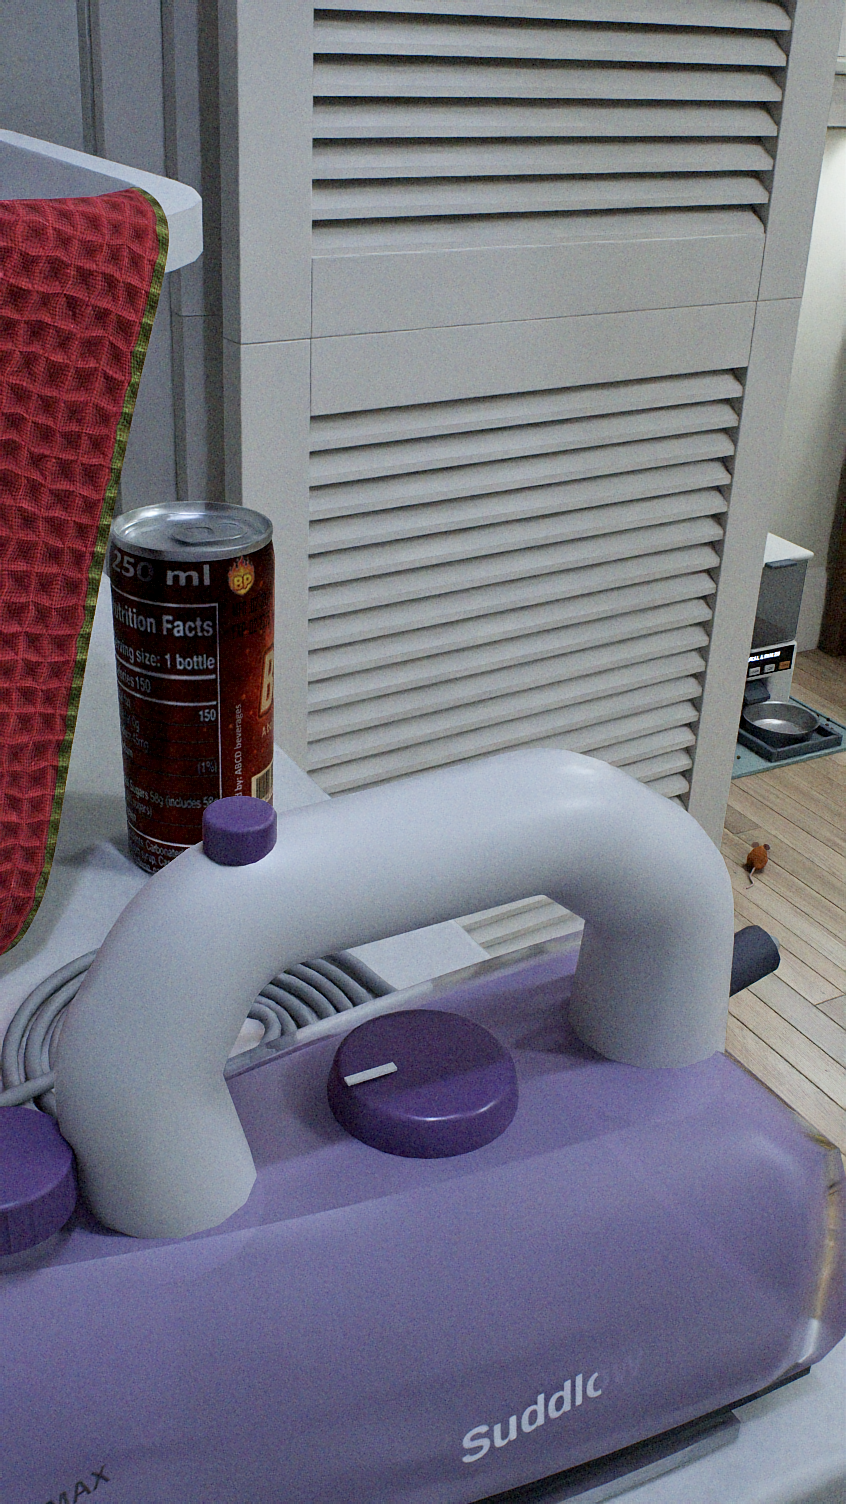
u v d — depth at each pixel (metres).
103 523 0.427
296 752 1.172
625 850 0.288
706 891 0.305
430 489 1.148
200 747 0.490
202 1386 0.262
